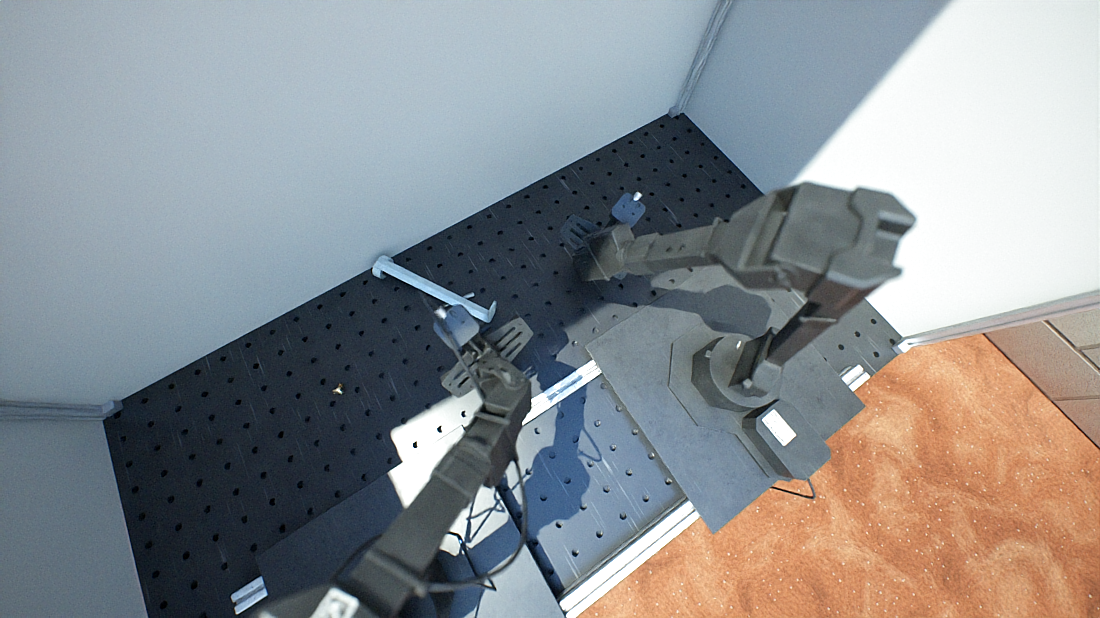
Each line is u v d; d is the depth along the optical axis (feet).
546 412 2.189
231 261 1.811
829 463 4.261
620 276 2.158
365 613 0.737
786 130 2.328
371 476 2.060
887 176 1.976
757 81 2.324
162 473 2.059
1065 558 3.954
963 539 4.009
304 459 2.085
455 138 1.966
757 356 1.682
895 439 4.358
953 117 1.629
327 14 1.214
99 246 1.406
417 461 1.981
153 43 1.040
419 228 2.430
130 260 1.520
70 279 1.445
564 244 2.584
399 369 2.264
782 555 3.944
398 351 2.302
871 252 0.907
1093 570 3.917
